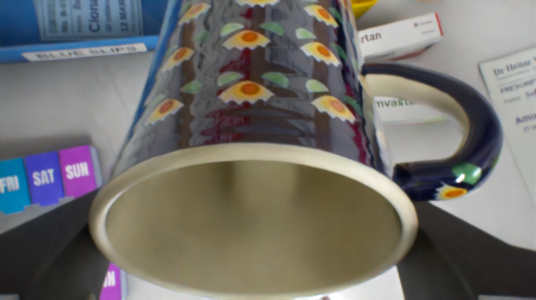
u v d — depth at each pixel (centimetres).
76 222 10.9
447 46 48.1
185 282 13.8
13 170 39.7
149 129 9.7
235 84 9.7
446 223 11.4
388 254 12.1
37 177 39.8
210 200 15.4
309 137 8.7
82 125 43.2
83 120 43.3
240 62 10.2
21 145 42.5
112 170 9.8
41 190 39.7
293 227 15.2
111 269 39.4
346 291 43.7
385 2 48.1
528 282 9.0
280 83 9.8
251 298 14.3
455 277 9.2
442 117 42.8
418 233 11.2
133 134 10.2
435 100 11.9
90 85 43.8
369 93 12.0
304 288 14.1
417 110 41.4
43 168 40.0
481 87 47.9
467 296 8.8
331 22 12.4
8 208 39.3
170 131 9.1
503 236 46.0
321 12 12.4
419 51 45.9
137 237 12.7
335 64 11.2
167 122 9.4
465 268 9.3
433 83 11.9
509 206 46.5
